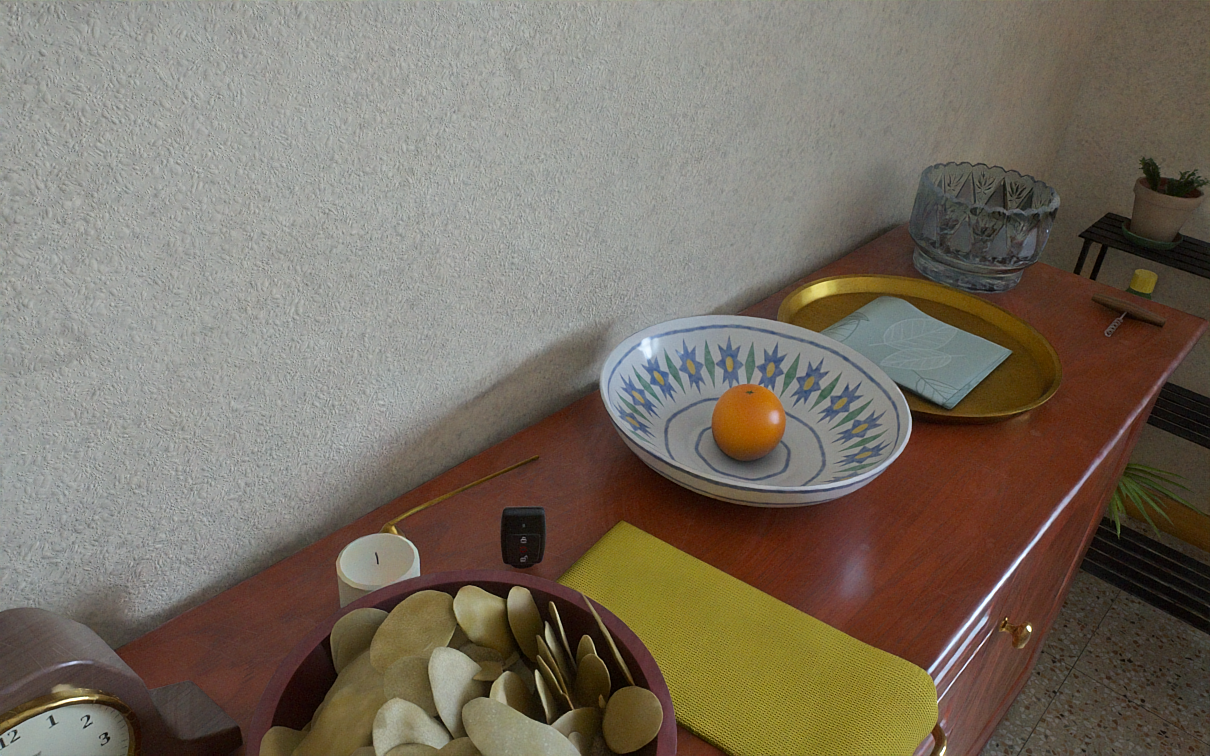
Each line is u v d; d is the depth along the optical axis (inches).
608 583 31.49
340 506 33.75
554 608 24.40
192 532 29.33
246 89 24.80
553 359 39.71
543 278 37.05
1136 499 62.75
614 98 35.86
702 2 37.48
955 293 50.74
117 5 21.67
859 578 32.74
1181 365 82.49
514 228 34.64
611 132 36.54
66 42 21.20
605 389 35.79
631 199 39.24
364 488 34.30
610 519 34.41
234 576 31.36
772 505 32.40
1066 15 70.19
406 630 23.83
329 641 24.36
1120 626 77.43
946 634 30.81
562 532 33.63
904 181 60.00
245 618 29.28
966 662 39.67
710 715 27.29
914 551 34.12
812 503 32.61
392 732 20.80
